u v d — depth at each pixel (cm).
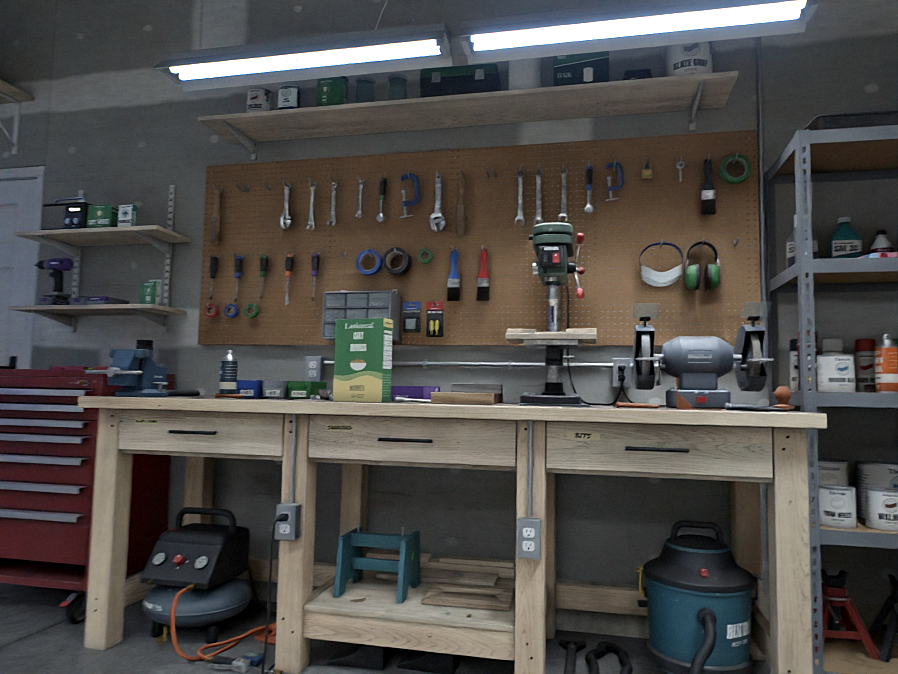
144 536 281.1
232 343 296.2
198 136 312.2
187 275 307.2
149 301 287.3
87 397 229.6
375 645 209.0
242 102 308.3
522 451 201.1
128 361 225.8
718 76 233.2
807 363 206.3
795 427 178.5
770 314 245.4
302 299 290.3
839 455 239.8
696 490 249.7
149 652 226.8
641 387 222.2
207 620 232.1
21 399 264.3
